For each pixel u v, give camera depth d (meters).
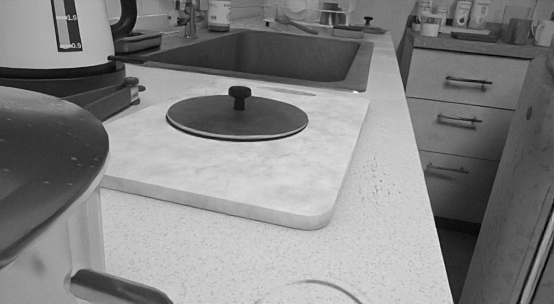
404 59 1.954
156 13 1.066
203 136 0.357
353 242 0.245
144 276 0.203
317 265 0.222
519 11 1.959
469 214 1.805
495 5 1.972
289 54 1.294
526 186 0.698
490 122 1.651
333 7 1.483
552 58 0.807
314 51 1.275
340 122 0.431
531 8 1.944
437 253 0.241
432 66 1.624
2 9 0.437
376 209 0.285
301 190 0.279
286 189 0.278
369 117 0.497
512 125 0.913
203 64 1.027
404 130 0.459
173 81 0.593
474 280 0.915
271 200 0.262
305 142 0.367
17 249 0.079
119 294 0.090
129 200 0.271
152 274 0.205
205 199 0.264
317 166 0.319
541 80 0.726
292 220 0.252
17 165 0.098
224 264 0.216
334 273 0.216
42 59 0.457
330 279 0.212
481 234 0.985
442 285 0.214
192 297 0.192
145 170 0.289
